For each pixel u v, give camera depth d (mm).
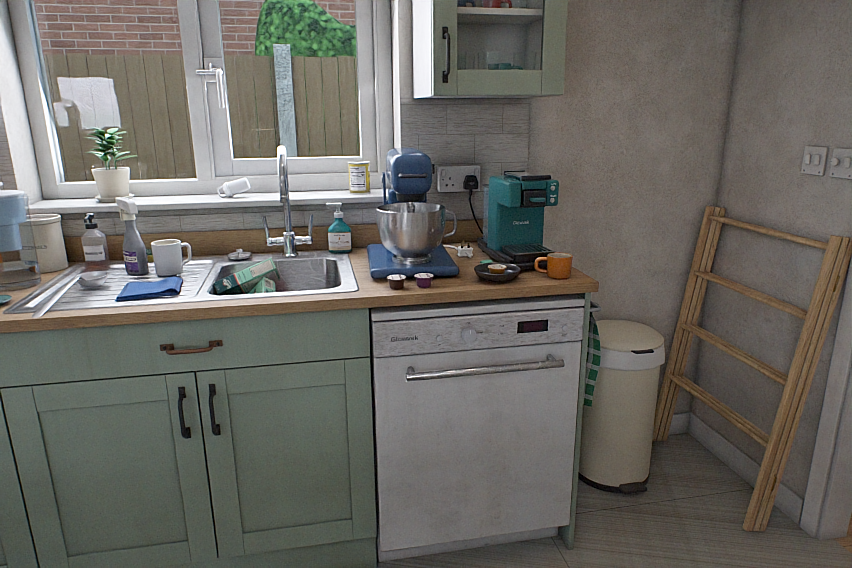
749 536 1982
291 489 1682
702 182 2318
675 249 2374
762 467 1943
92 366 1477
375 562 1848
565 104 2130
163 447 1576
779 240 2052
